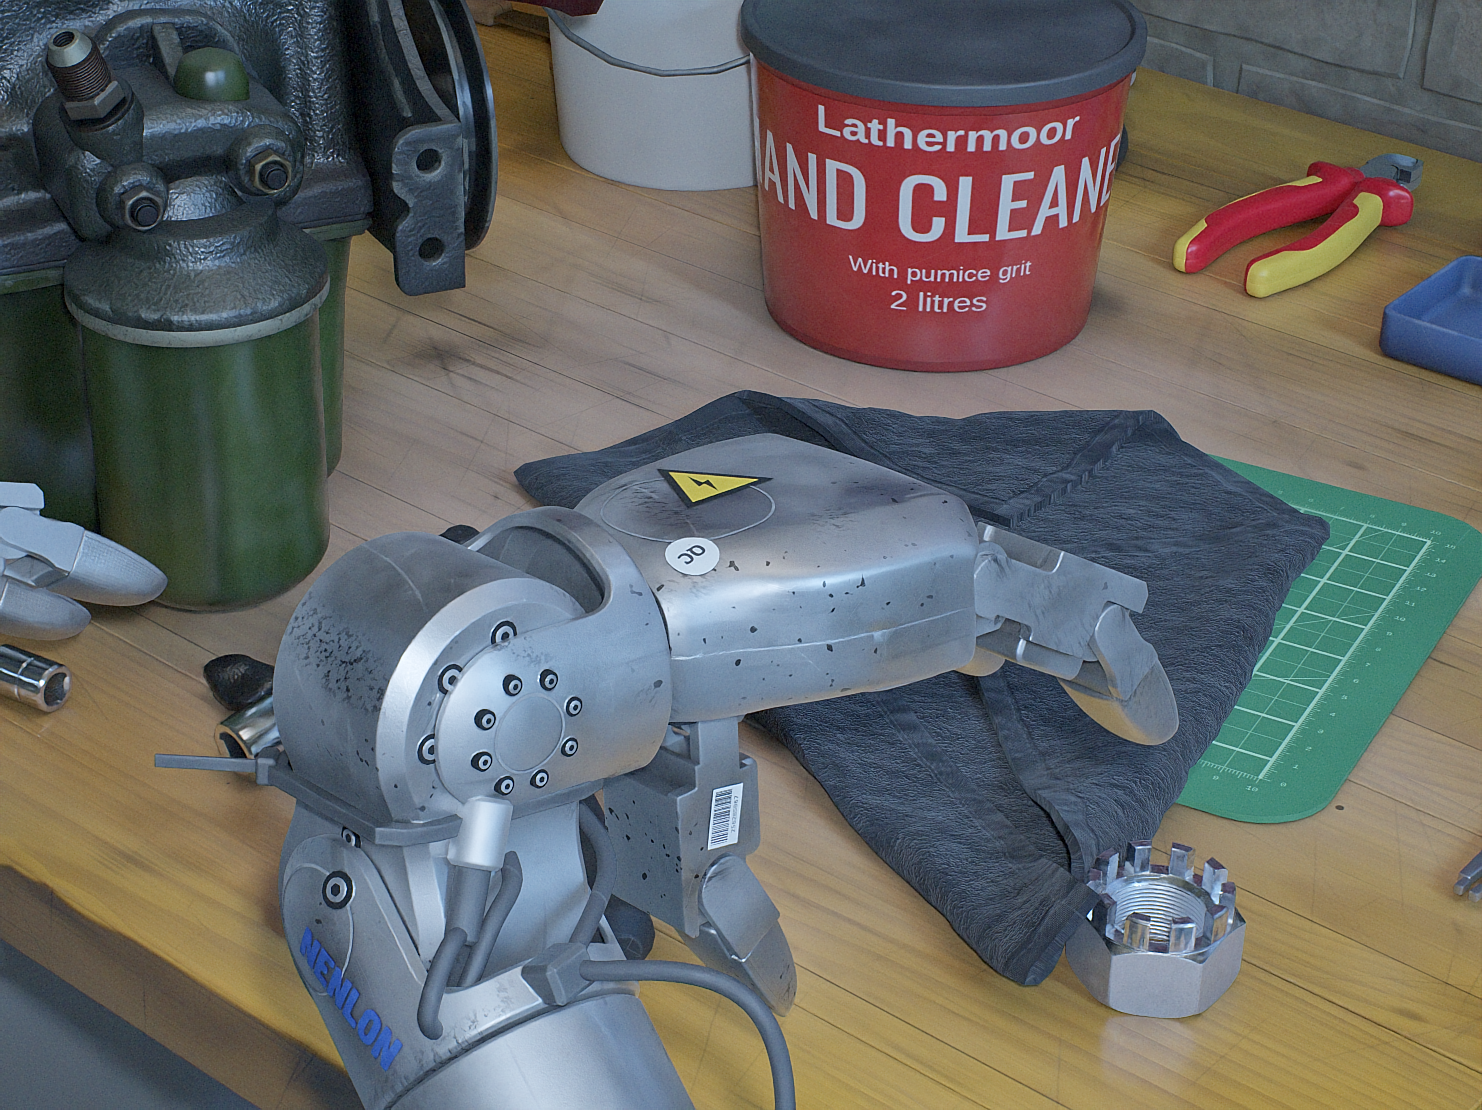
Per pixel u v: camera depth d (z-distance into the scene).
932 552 0.612
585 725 0.572
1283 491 1.147
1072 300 1.254
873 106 1.178
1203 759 0.976
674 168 1.406
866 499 0.623
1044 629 0.645
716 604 0.593
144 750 0.972
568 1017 0.562
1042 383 1.235
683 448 1.145
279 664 0.574
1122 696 0.672
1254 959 0.885
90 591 0.842
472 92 1.099
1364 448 1.189
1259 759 0.977
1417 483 1.163
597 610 0.576
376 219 1.054
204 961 0.872
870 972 0.875
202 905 0.897
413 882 0.565
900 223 1.202
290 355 0.968
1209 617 1.028
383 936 0.566
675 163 1.405
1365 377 1.248
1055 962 0.854
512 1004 0.559
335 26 1.028
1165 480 1.144
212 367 0.951
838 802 0.940
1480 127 1.474
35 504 0.830
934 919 0.900
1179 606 1.041
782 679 0.603
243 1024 0.859
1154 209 1.408
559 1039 0.558
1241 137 1.496
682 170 1.406
